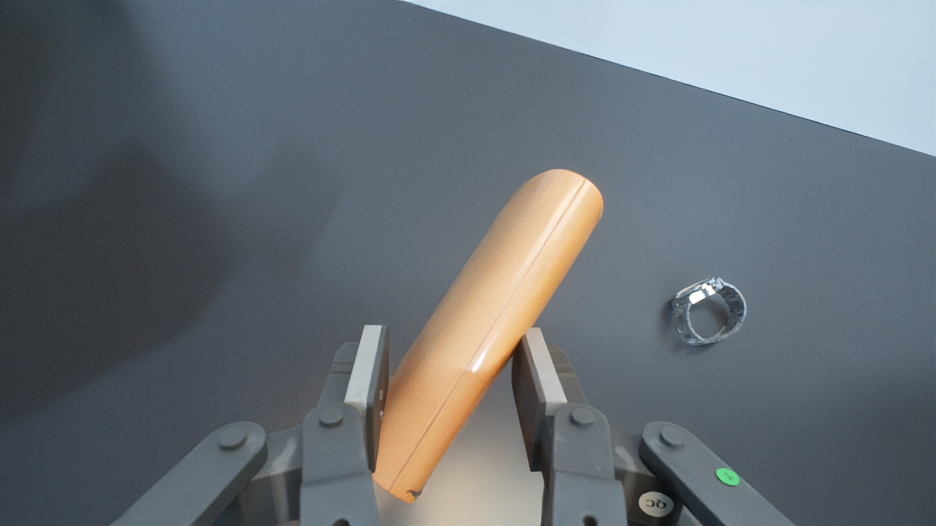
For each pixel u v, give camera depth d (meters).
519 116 0.616
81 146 0.492
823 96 0.674
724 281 0.527
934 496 0.435
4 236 0.430
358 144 0.550
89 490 0.342
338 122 0.563
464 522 0.367
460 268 0.484
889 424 0.466
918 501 0.430
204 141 0.519
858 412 0.468
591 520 0.080
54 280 0.416
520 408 0.138
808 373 0.482
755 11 0.607
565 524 0.078
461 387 0.127
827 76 0.651
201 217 0.470
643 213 0.561
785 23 0.610
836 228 0.597
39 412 0.362
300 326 0.428
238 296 0.434
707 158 0.628
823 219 0.602
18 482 0.338
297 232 0.477
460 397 0.127
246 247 0.460
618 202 0.564
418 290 0.464
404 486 0.122
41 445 0.352
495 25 0.705
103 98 0.528
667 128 0.648
